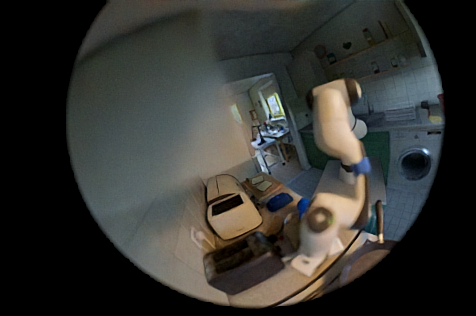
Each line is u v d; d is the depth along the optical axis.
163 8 0.069
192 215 0.432
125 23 0.054
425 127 0.376
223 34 1.128
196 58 0.103
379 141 0.874
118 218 0.091
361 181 0.197
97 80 0.056
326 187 0.621
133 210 0.146
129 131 0.074
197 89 0.102
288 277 0.185
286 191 0.734
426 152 0.365
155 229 0.172
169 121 0.090
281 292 0.128
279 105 3.648
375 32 0.797
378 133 0.873
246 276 0.173
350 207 0.189
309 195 1.512
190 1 0.078
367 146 1.026
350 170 0.534
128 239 0.079
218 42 1.241
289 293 0.117
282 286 0.152
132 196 0.065
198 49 0.109
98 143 0.055
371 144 0.973
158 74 0.088
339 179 0.624
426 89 0.457
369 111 1.218
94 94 0.055
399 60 0.679
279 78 2.074
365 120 1.285
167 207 0.295
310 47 1.806
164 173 0.084
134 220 0.129
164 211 0.263
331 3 0.879
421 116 0.475
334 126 0.262
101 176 0.052
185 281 0.097
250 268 0.187
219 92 0.111
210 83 0.109
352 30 1.053
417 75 0.525
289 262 0.186
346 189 0.516
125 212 0.119
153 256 0.098
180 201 0.410
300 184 1.863
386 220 0.488
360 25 0.918
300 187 1.785
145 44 0.081
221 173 1.046
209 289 0.118
